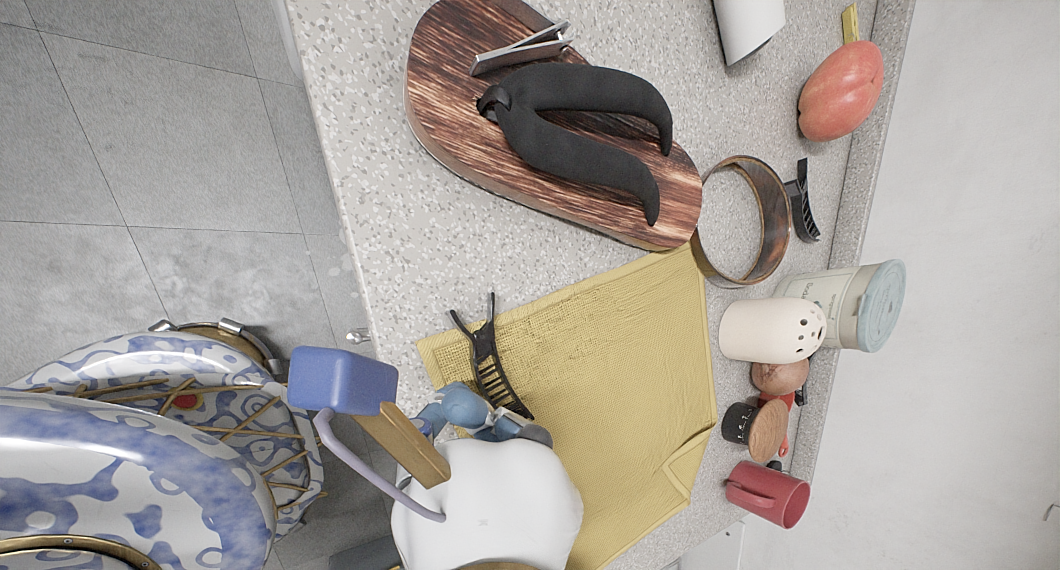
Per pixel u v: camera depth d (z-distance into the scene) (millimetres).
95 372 571
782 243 430
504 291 288
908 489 560
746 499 506
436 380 275
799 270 524
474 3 205
